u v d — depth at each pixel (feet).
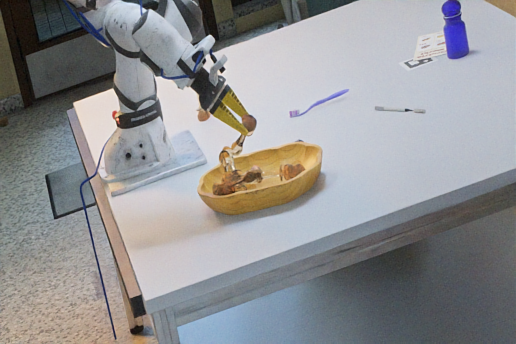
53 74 26.795
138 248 12.015
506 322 12.717
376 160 12.059
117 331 17.186
